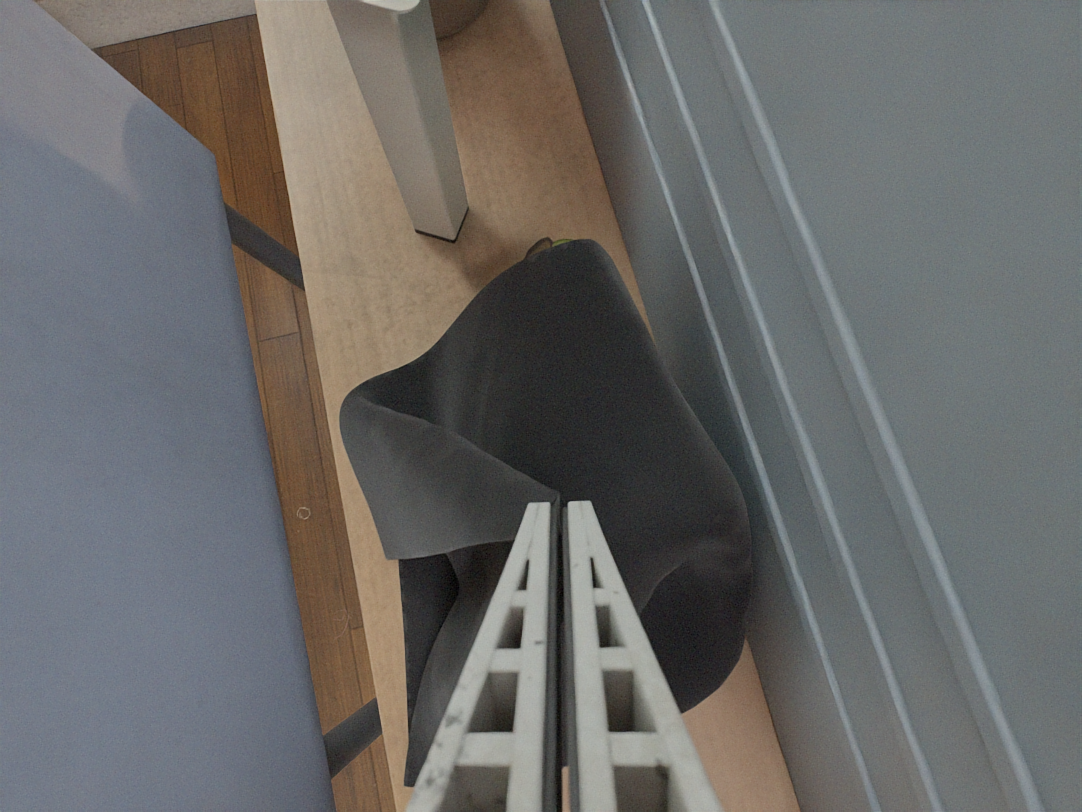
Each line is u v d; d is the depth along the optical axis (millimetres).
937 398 78
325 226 218
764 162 104
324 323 208
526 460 137
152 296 231
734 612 160
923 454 83
